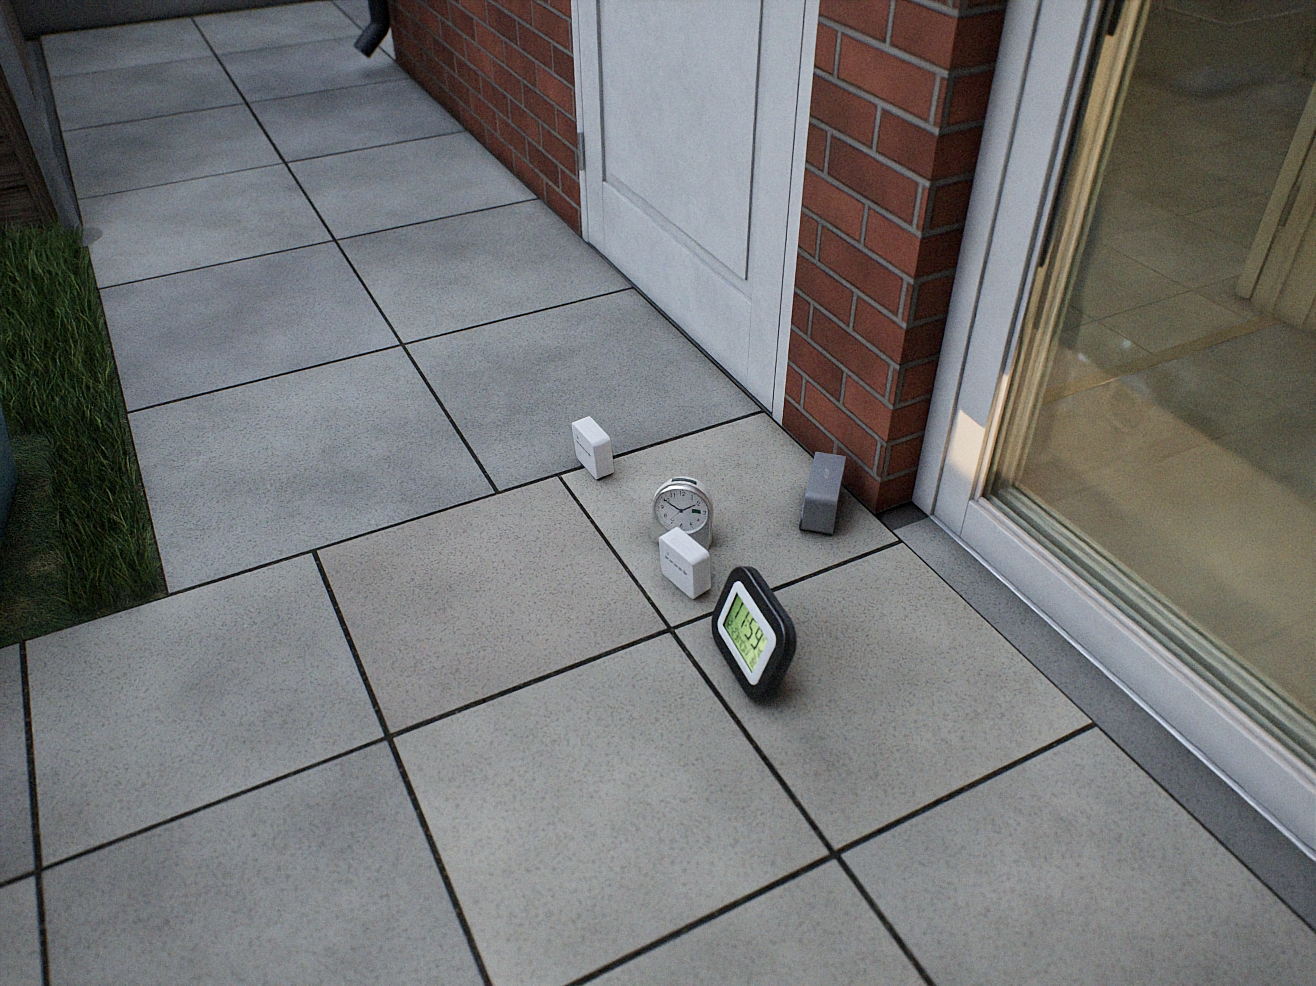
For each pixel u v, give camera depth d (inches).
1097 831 53.54
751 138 73.30
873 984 47.48
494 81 116.38
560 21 95.88
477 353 89.46
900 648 63.22
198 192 115.56
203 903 50.56
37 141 99.95
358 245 105.39
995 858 52.37
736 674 60.99
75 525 72.23
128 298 97.00
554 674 61.79
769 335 78.77
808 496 69.55
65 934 49.36
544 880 51.48
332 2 176.19
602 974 47.91
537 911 50.22
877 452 70.50
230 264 102.24
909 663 62.30
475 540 70.91
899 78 57.83
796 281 73.24
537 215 110.80
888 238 62.78
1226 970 47.95
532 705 59.92
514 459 77.90
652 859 52.35
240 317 94.25
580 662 62.51
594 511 73.23
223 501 74.14
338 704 60.00
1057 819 54.09
